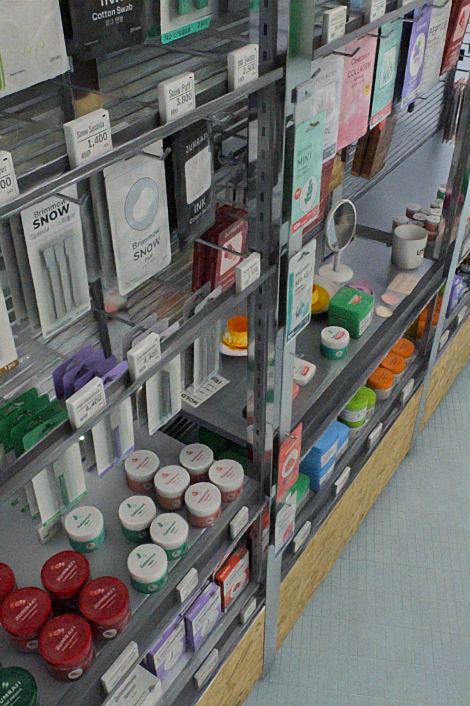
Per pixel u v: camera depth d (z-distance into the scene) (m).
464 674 1.787
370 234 2.044
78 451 0.877
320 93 1.067
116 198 0.753
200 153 0.866
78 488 0.915
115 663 1.022
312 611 1.927
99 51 0.674
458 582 1.995
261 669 1.717
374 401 1.863
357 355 1.574
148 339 0.787
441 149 2.483
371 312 1.632
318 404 1.448
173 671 1.353
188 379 1.094
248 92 0.764
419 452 2.390
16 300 0.763
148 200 0.795
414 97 1.396
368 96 1.214
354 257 1.908
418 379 2.092
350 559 2.058
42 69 0.611
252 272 0.933
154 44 0.885
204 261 1.235
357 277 1.828
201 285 1.269
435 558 2.058
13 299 0.758
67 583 1.053
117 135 0.636
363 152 1.683
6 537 1.193
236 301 0.915
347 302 1.599
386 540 2.109
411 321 1.740
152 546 1.118
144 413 1.022
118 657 1.029
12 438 0.798
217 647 1.414
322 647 1.846
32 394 0.851
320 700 1.738
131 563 1.093
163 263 0.875
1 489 0.671
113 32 0.674
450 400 2.594
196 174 0.870
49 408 0.826
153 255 0.841
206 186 0.905
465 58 2.465
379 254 1.919
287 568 1.617
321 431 1.440
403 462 2.355
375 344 1.605
